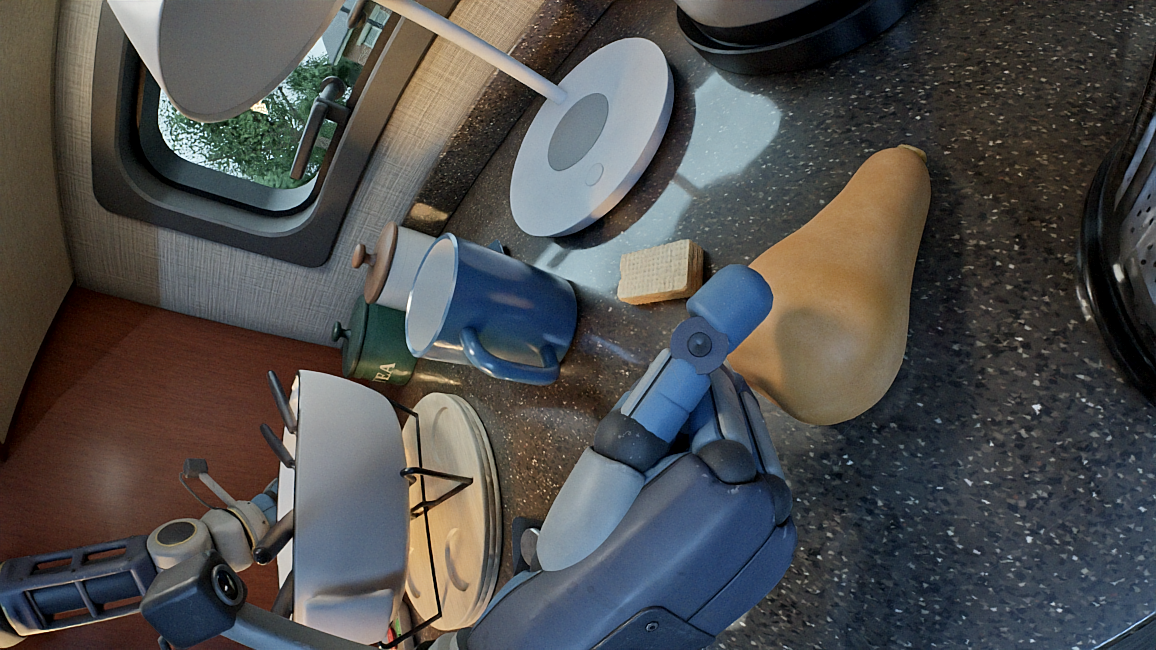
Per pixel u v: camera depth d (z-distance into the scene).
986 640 0.083
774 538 0.086
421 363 0.497
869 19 0.151
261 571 0.394
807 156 0.184
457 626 0.293
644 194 0.267
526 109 0.445
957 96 0.129
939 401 0.123
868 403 0.112
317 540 0.205
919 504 0.119
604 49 0.321
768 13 0.172
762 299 0.095
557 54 0.398
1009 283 0.110
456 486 0.331
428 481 0.376
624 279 0.241
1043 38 0.096
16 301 0.215
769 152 0.202
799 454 0.160
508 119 0.447
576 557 0.084
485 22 0.363
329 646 0.077
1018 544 0.088
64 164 0.249
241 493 0.436
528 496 0.285
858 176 0.133
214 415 0.465
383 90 0.379
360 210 0.498
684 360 0.096
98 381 0.345
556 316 0.271
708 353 0.095
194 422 0.436
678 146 0.253
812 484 0.152
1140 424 0.064
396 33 0.336
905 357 0.136
